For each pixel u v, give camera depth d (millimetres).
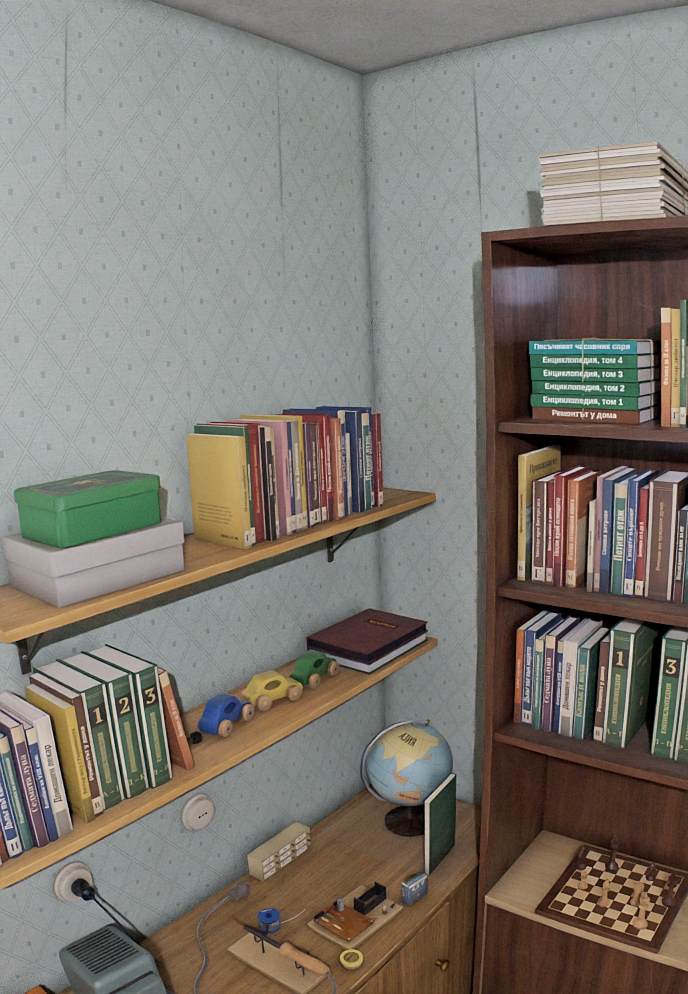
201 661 1510
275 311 1593
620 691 1353
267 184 1535
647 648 1406
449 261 1701
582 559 1403
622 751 1359
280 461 1396
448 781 1641
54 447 1210
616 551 1322
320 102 1636
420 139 1685
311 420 1496
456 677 1888
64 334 1203
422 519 1872
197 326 1429
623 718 1359
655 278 1399
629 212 1129
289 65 1544
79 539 1068
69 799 1117
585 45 1402
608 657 1365
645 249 1377
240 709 1431
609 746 1382
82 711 1085
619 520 1309
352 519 1528
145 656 1395
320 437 1477
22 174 1101
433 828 1591
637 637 1338
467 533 1799
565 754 1381
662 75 1322
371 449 1609
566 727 1432
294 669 1587
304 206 1631
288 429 1399
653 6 1279
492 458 1364
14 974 1168
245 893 1528
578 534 1373
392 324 1827
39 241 1144
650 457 1471
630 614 1260
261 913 1448
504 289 1342
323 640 1715
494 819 1525
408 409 1842
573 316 1519
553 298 1516
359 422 1556
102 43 1175
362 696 1965
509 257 1350
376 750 1737
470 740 1894
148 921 1427
